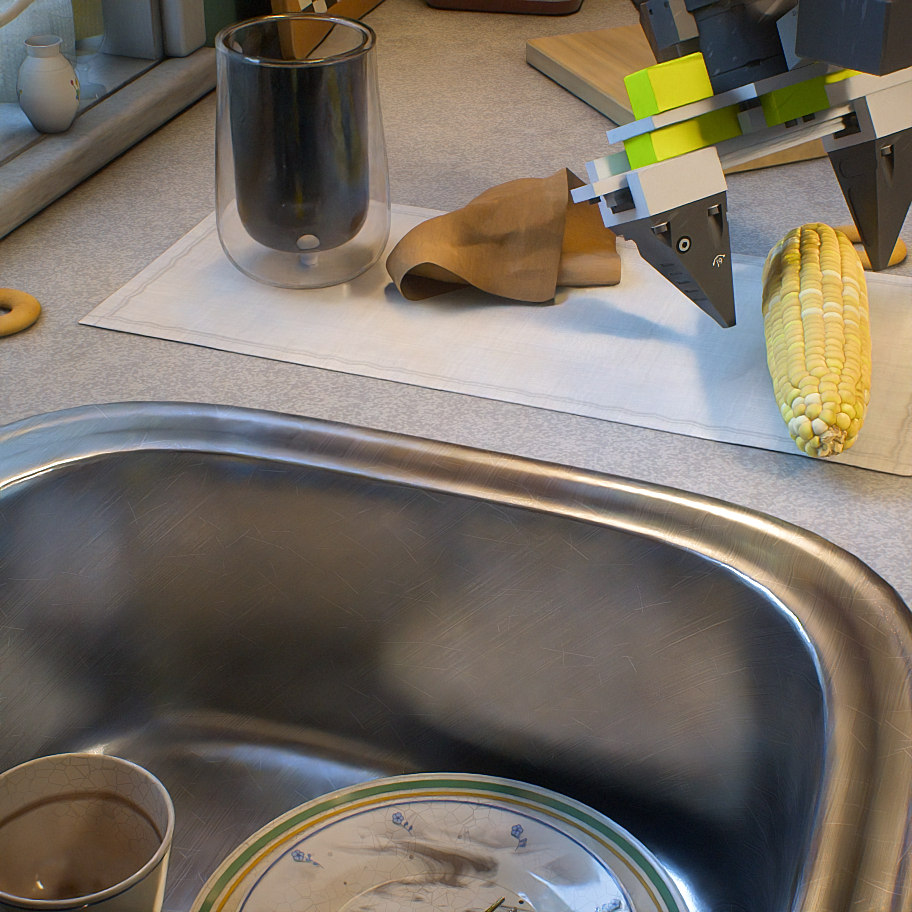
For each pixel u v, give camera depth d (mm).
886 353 843
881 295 895
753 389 813
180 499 775
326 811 761
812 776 606
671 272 824
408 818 755
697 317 875
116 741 811
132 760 810
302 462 758
